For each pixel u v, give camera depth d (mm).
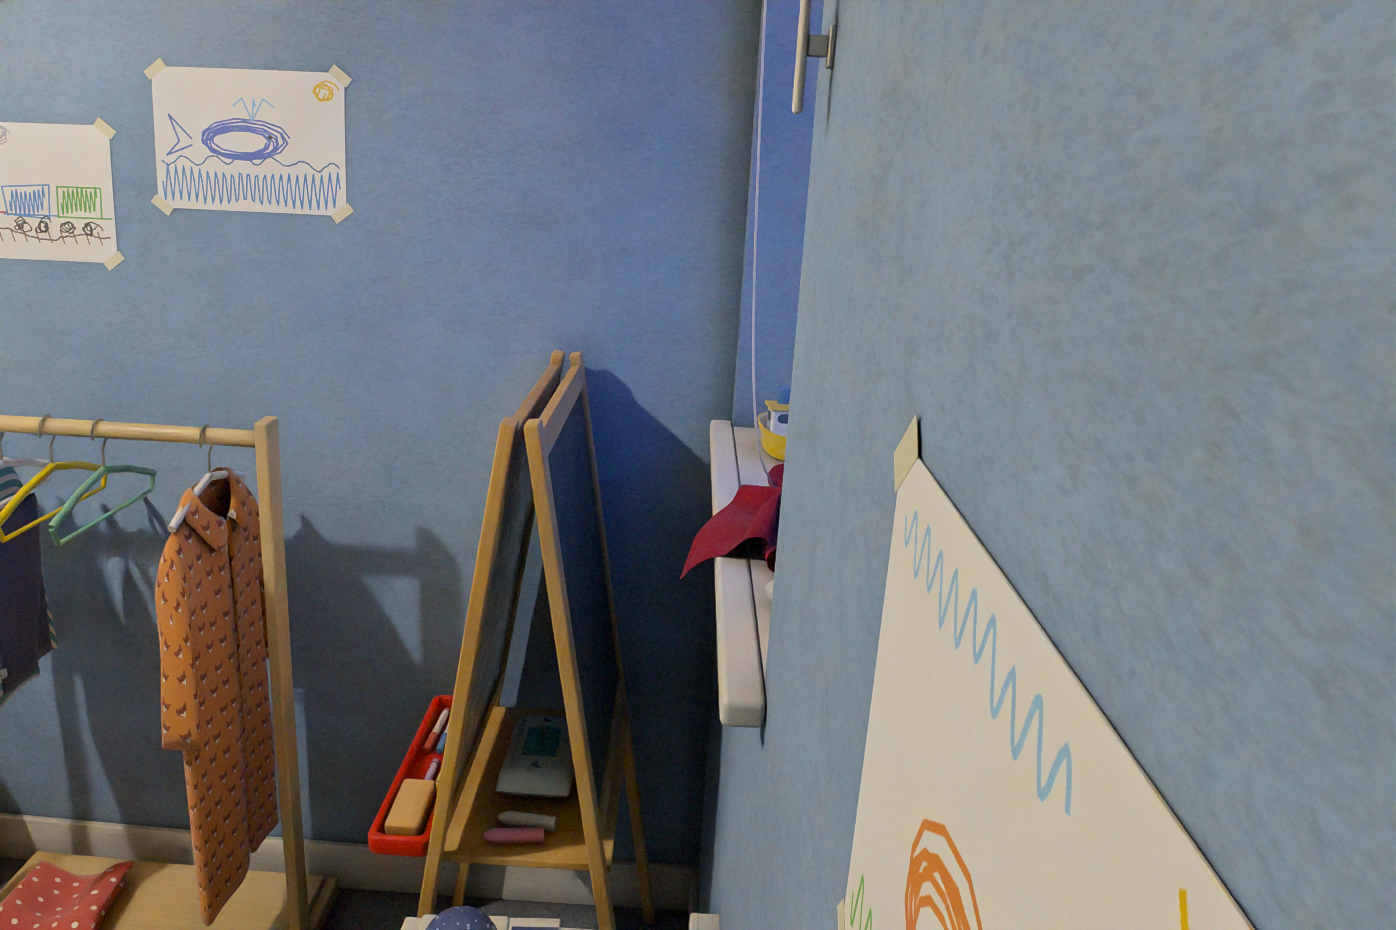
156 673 1811
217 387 1665
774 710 736
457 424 1679
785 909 601
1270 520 132
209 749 1518
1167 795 154
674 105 1539
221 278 1616
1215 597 144
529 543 1698
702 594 1757
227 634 1541
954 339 299
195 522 1432
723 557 1070
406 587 1759
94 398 1672
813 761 528
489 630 1418
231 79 1531
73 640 1795
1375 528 111
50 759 1864
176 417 1680
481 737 1578
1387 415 110
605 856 1390
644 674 1800
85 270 1614
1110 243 189
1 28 1512
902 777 323
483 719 1583
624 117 1545
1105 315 190
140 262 1610
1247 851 131
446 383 1660
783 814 642
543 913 1892
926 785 293
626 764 1780
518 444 1249
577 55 1521
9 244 1602
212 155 1563
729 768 1193
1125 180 184
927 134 349
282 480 1708
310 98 1539
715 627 1774
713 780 1548
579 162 1563
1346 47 120
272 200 1581
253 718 1680
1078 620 194
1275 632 129
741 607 953
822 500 556
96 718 1839
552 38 1514
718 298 1619
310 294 1622
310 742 1846
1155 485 166
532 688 1810
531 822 1428
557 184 1573
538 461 1184
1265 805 128
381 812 1420
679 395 1662
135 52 1522
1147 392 170
